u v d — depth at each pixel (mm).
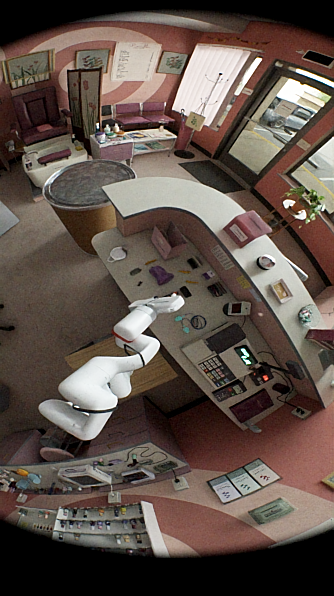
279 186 1944
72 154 1412
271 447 594
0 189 1630
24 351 1341
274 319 852
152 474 546
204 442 863
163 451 652
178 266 1045
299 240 2254
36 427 1090
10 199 1640
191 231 1016
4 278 1456
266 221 2055
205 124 1817
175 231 908
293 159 1493
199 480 468
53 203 846
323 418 630
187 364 920
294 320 776
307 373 744
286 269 834
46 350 1401
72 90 865
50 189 859
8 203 1624
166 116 2010
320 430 547
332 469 223
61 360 1409
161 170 2166
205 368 874
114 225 1212
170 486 443
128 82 1075
